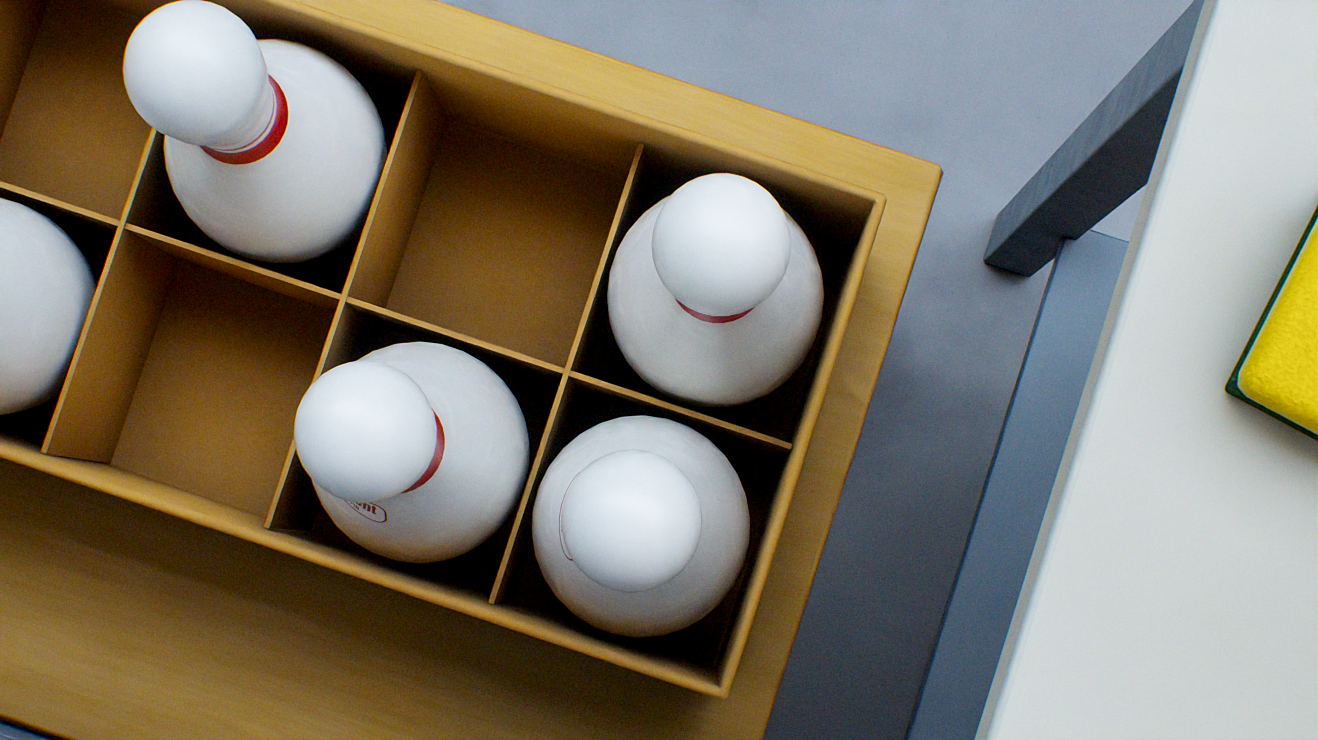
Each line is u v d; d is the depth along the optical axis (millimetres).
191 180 1230
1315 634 947
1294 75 965
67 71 1433
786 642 1406
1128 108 1218
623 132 1269
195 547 1415
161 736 1407
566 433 1404
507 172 1425
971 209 1808
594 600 1217
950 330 1801
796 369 1294
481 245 1421
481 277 1420
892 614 1785
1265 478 952
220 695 1408
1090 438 954
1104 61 1816
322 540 1358
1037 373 1577
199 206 1246
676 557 1042
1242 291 958
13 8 1380
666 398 1413
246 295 1421
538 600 1404
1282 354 920
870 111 1815
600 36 1822
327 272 1421
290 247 1272
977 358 1799
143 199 1301
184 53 1046
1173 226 961
